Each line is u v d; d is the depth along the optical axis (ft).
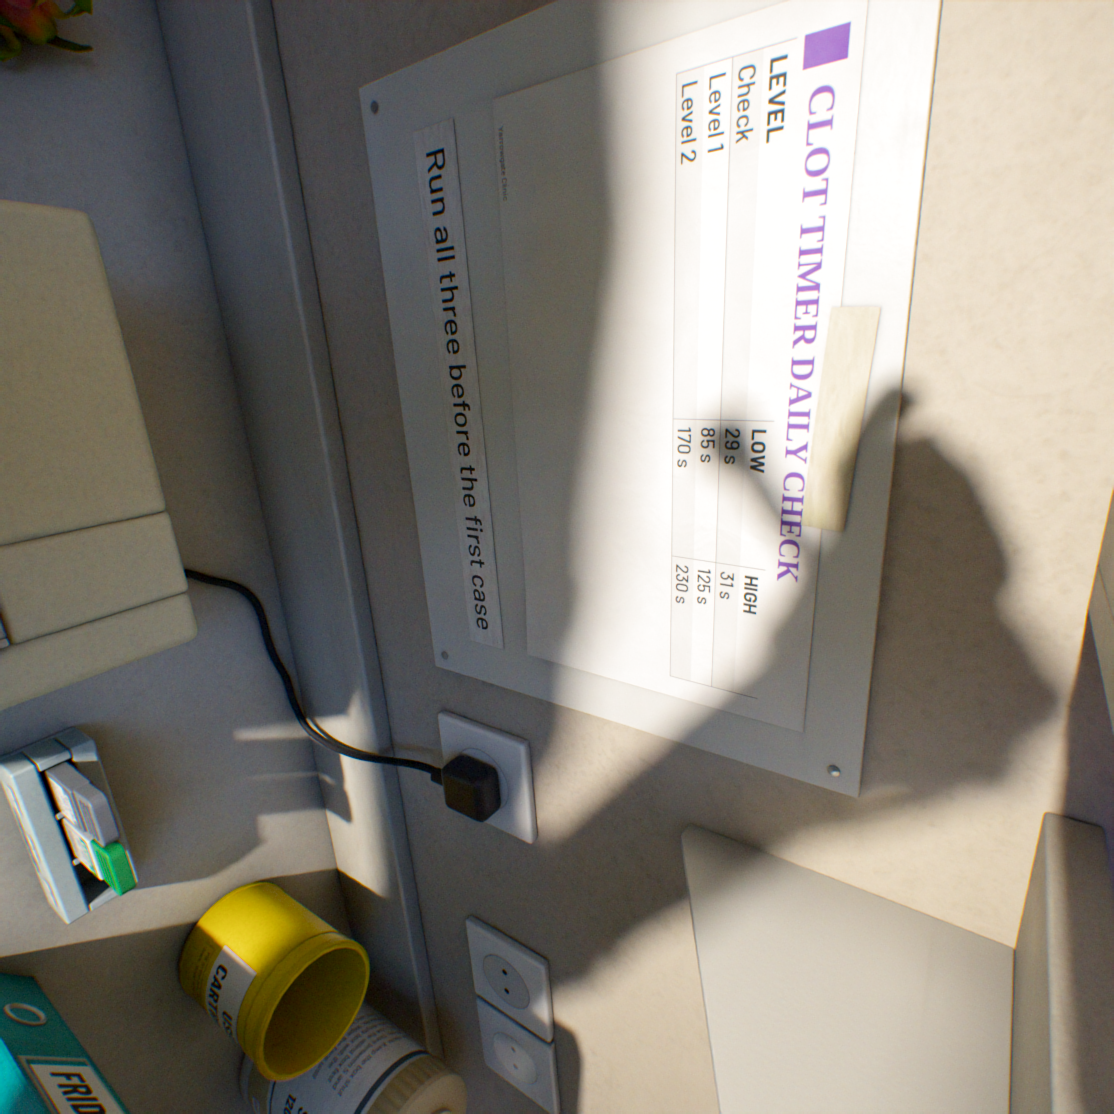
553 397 1.111
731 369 0.922
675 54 0.844
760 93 0.802
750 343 0.896
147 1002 1.625
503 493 1.247
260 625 1.727
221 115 1.337
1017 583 0.813
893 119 0.737
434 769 1.548
